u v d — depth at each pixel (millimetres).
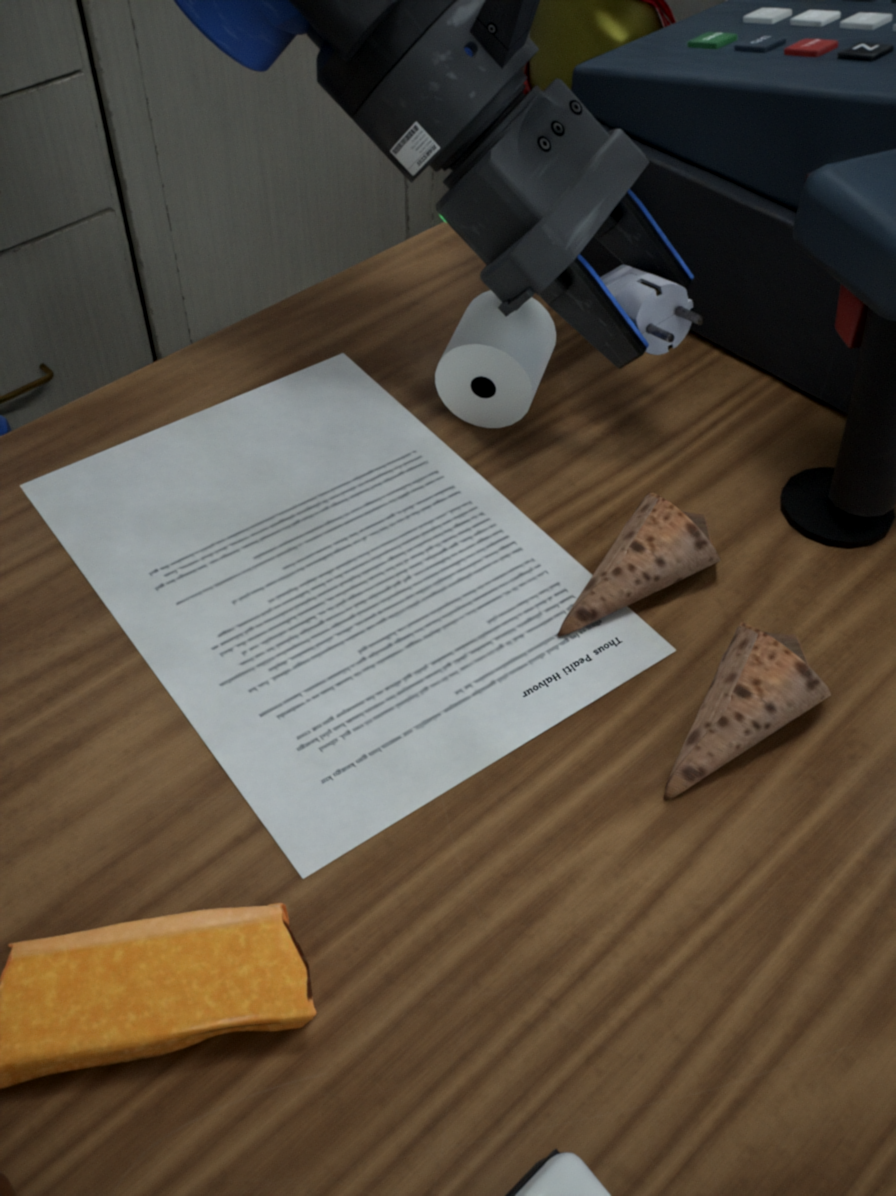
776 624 583
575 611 574
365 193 2061
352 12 509
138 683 555
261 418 688
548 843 498
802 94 616
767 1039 442
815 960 463
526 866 490
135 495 642
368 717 541
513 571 605
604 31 1674
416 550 615
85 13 1556
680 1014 448
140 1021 419
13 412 1803
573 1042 440
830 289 652
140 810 508
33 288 1710
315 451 668
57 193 1655
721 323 722
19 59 1516
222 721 539
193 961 434
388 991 453
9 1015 420
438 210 587
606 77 704
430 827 503
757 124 644
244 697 549
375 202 2090
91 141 1648
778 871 490
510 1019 446
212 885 484
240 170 1848
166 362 725
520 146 563
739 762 527
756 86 634
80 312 1789
